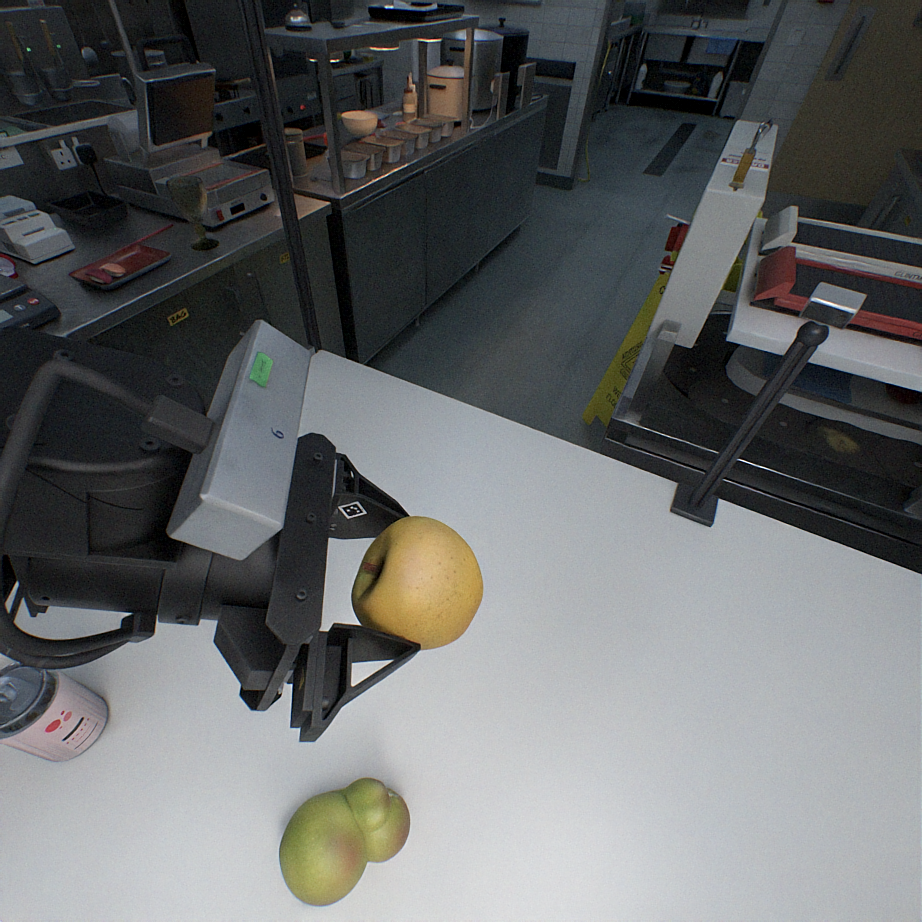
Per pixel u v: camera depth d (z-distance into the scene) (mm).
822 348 771
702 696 543
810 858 447
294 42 1433
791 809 472
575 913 417
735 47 6518
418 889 425
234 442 143
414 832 452
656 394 1026
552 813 465
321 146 2058
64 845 439
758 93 3390
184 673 545
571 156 4186
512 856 442
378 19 1823
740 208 720
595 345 2618
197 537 139
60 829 447
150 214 1536
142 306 1191
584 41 3652
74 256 1318
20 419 123
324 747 498
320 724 190
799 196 3512
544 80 3927
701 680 555
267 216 1550
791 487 879
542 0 3614
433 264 2481
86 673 543
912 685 557
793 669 566
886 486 856
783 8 3086
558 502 731
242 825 452
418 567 229
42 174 1458
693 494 711
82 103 2797
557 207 4051
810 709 536
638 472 778
